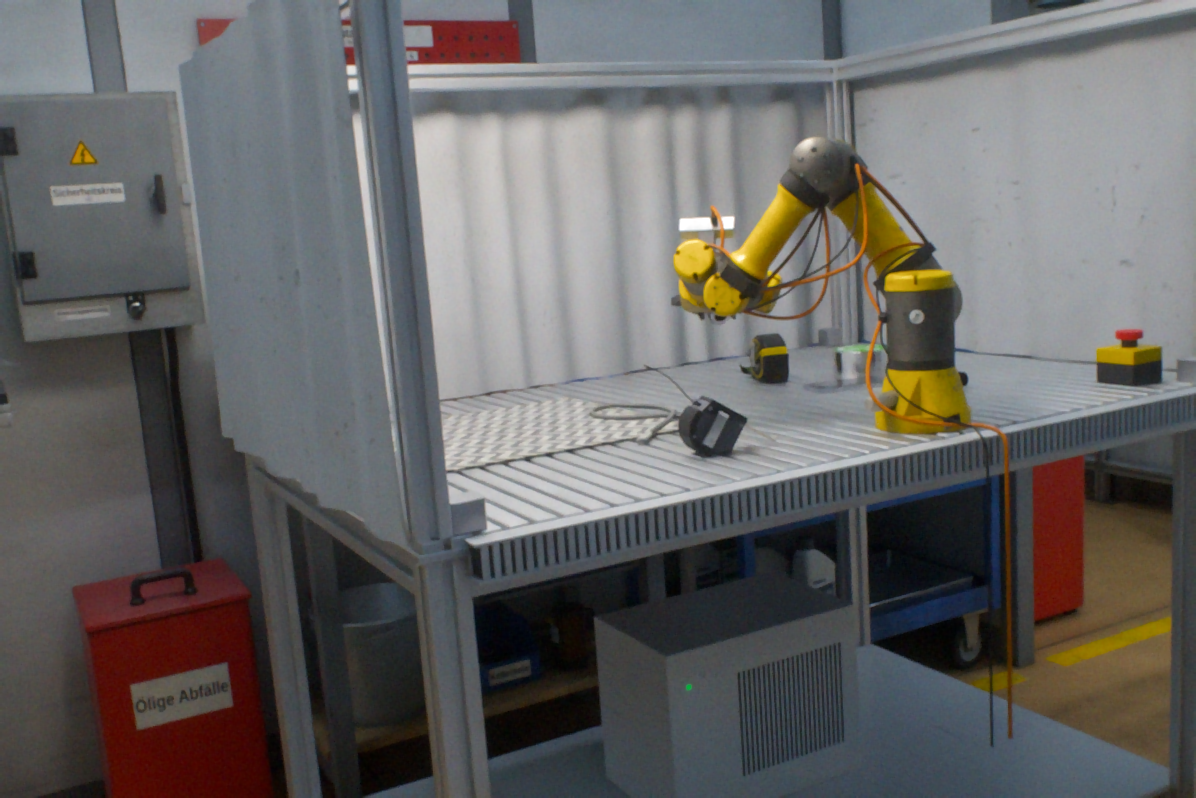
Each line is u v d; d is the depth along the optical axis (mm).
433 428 1209
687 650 1890
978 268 2257
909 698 2370
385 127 1148
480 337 2218
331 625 2270
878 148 2449
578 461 1564
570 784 2119
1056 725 2206
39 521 2484
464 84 2080
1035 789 1981
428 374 1200
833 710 2051
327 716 2317
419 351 1198
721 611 2057
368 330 1190
